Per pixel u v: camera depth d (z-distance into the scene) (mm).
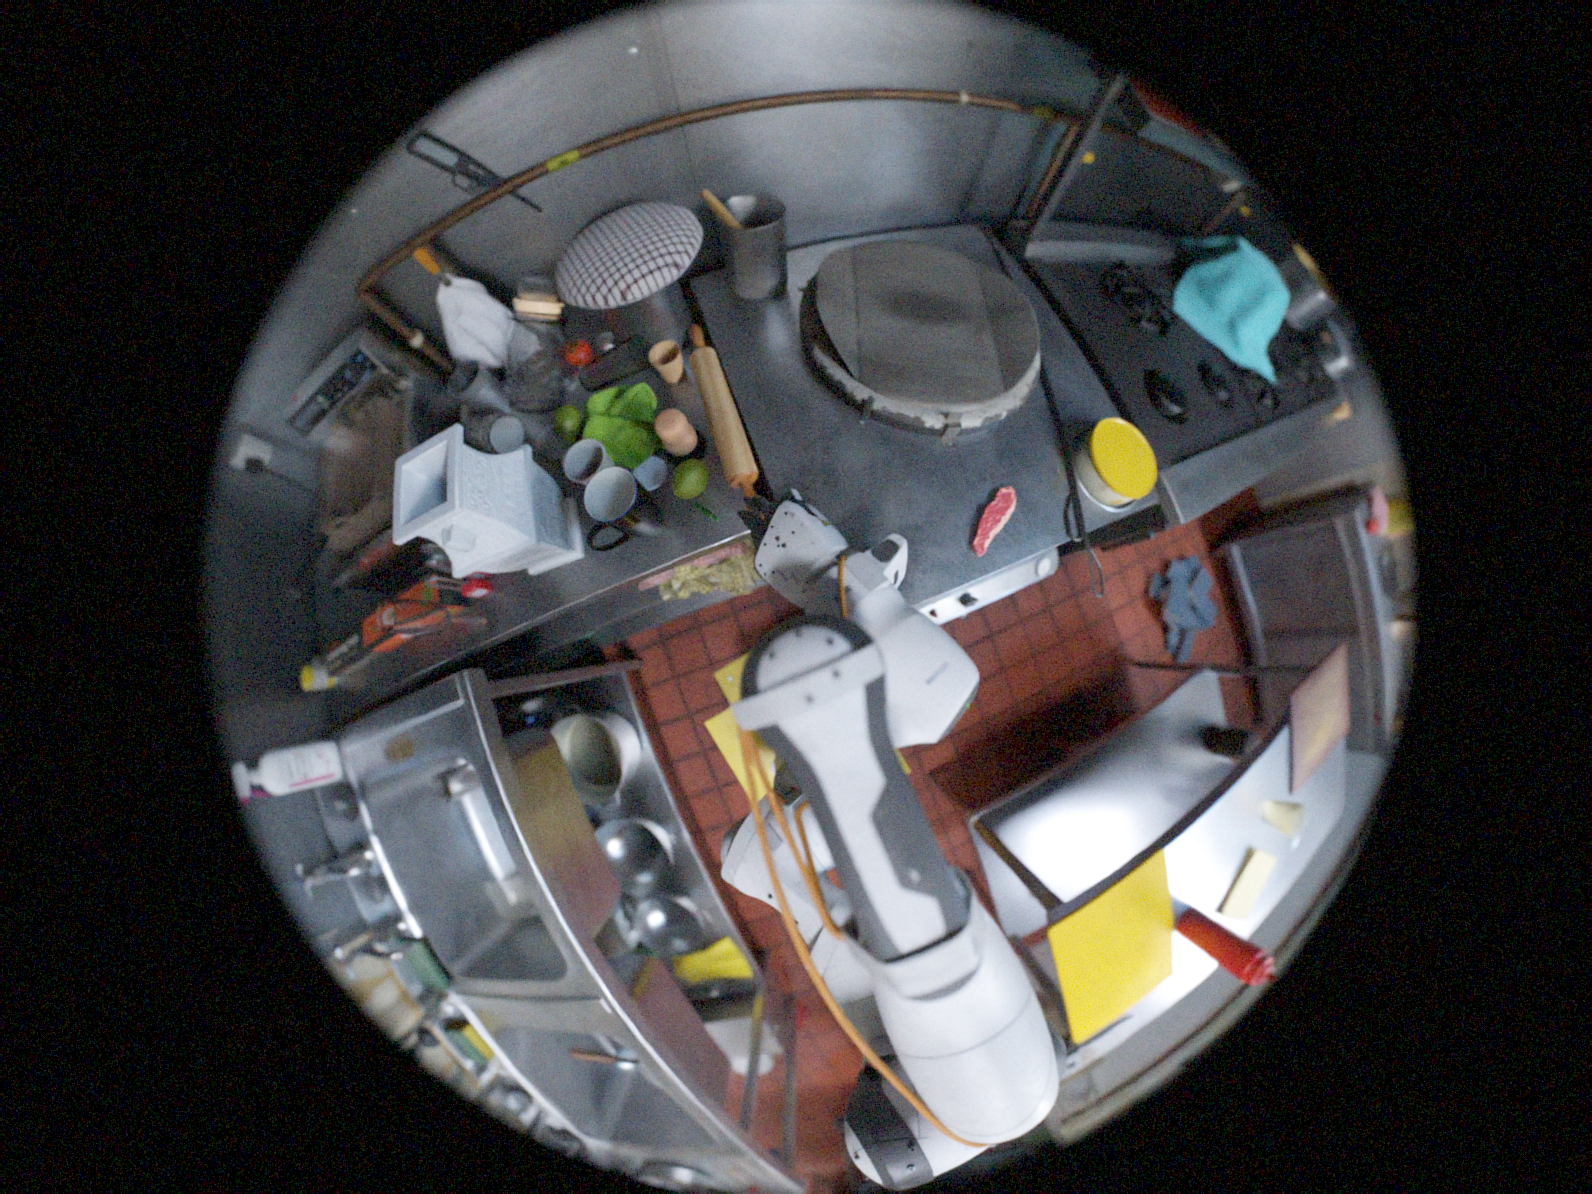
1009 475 594
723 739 765
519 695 1365
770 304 631
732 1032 951
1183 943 470
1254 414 639
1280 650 1168
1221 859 496
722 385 603
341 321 346
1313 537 914
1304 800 504
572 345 615
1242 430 629
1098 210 695
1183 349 652
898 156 522
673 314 582
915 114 429
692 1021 685
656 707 1401
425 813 659
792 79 338
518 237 439
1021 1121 97
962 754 1392
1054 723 1408
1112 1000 448
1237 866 491
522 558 503
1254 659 1327
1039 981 705
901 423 579
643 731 1198
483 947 587
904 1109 150
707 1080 566
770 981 1190
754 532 466
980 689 1423
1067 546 946
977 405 570
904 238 663
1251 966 273
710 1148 418
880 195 614
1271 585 1181
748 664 242
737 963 1089
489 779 530
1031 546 580
